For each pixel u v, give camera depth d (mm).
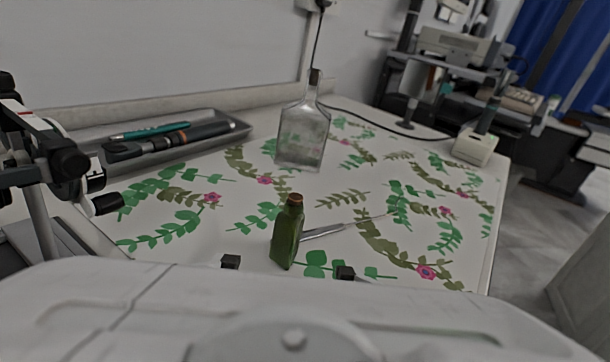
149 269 123
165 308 99
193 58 561
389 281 326
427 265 360
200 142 468
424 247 389
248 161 493
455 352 74
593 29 3165
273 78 770
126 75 478
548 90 3468
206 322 96
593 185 3225
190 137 478
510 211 2303
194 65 569
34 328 80
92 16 412
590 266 1354
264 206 397
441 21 1788
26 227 275
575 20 3103
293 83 823
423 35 1266
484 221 478
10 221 298
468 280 352
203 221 349
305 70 842
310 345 76
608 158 2458
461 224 456
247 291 115
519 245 1916
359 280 169
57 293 97
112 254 286
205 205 374
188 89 581
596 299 1259
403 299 126
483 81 1010
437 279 343
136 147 408
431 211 472
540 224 2219
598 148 2498
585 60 3321
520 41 3153
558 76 3396
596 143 2469
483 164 683
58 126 170
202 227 340
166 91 545
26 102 395
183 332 89
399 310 116
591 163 2544
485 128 731
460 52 1196
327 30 875
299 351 76
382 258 355
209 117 607
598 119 2530
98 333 80
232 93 656
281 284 125
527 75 3327
